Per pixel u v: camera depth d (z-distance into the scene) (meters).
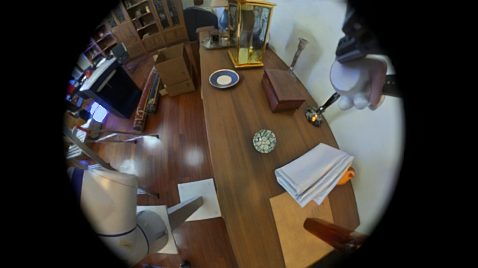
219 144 0.326
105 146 1.169
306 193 0.185
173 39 2.499
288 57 0.506
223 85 0.421
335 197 0.242
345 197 0.236
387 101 0.123
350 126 0.267
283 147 0.323
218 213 0.922
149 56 2.401
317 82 0.378
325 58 0.292
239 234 0.216
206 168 1.136
